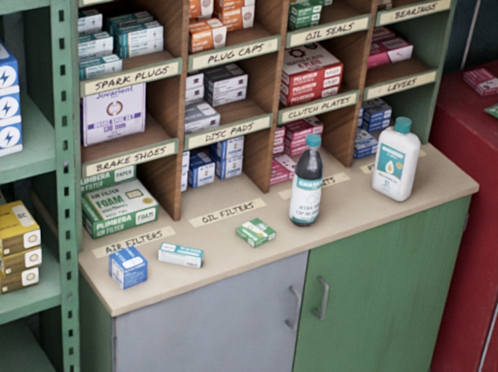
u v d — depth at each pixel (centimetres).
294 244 230.7
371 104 266.9
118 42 209.8
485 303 273.1
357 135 260.7
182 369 233.8
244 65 236.4
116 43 211.3
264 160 239.7
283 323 243.8
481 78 275.8
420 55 256.2
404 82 247.5
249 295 231.9
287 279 235.8
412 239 252.2
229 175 247.7
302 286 240.0
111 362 223.1
